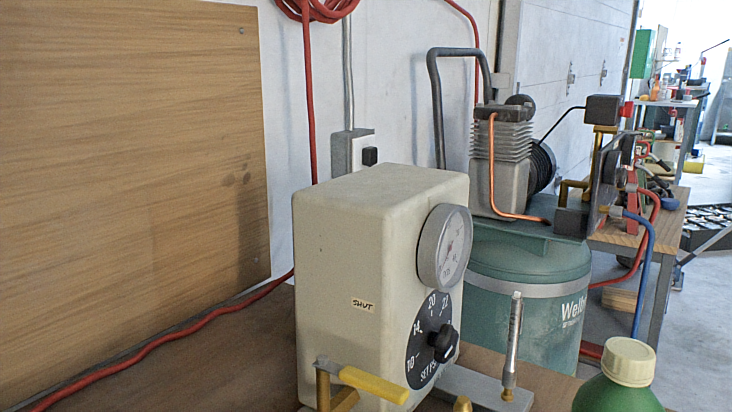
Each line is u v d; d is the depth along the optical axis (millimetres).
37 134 599
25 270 612
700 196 4751
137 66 687
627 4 3693
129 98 685
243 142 867
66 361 672
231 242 881
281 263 1037
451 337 590
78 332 679
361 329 534
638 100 5088
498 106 1235
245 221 901
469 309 1334
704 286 2917
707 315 2595
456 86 1607
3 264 591
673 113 5437
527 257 1240
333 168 1118
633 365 368
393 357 535
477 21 1660
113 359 755
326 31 1037
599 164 1071
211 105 799
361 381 472
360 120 1191
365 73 1177
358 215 501
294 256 565
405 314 543
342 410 535
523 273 1228
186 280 814
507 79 1787
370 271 509
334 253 530
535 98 2160
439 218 538
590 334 1916
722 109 7568
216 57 792
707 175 5571
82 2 617
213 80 795
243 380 678
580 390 407
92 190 663
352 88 1103
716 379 2088
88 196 660
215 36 785
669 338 2382
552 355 1298
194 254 819
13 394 624
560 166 2773
